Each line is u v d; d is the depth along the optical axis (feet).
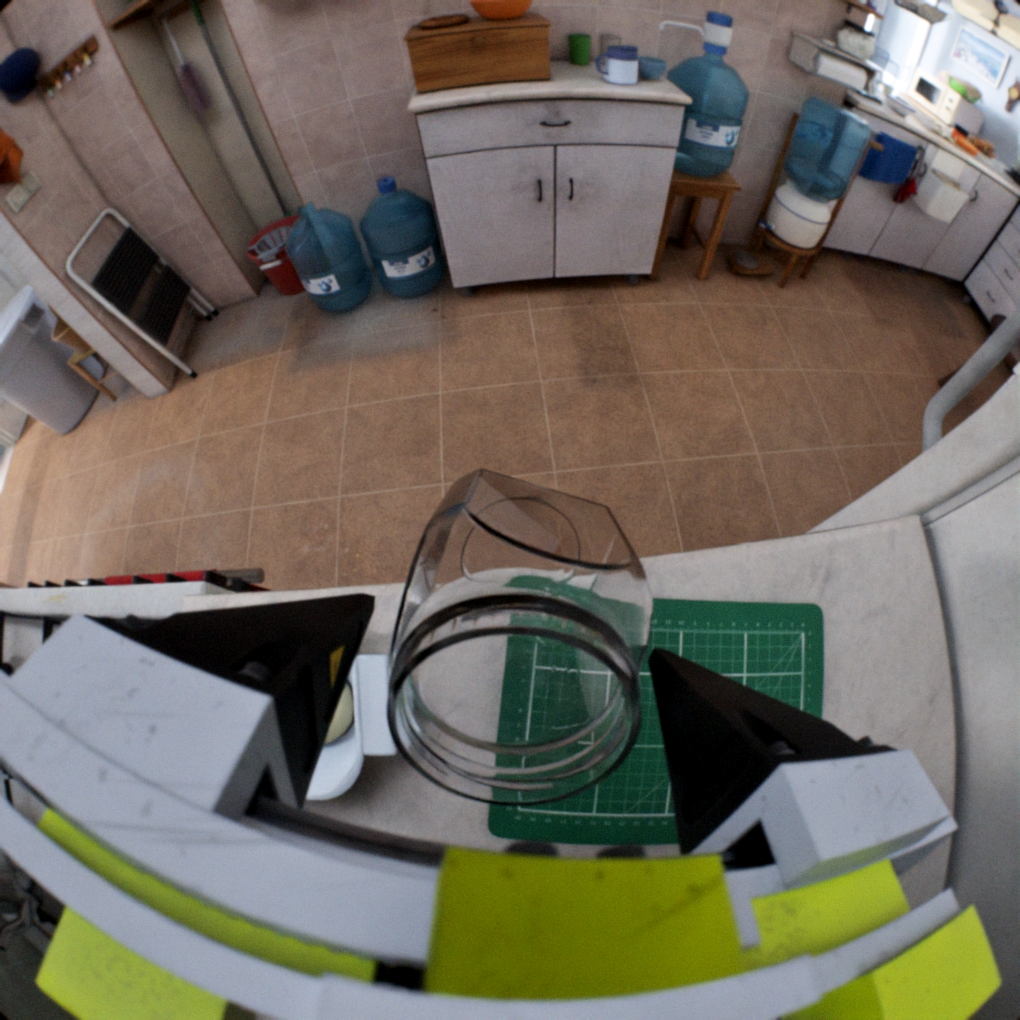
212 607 1.051
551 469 4.371
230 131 3.705
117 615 1.195
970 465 0.827
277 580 4.138
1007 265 3.694
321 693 0.260
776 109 3.283
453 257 4.453
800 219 4.054
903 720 0.825
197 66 2.593
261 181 4.624
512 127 3.028
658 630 0.967
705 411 4.510
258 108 3.537
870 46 1.774
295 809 0.173
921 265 4.957
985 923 0.351
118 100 2.051
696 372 4.690
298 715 0.225
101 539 4.452
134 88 2.031
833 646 0.922
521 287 5.268
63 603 1.218
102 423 5.171
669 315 5.002
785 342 4.817
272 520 4.367
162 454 4.810
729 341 4.836
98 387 4.878
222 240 4.537
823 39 1.991
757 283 5.199
